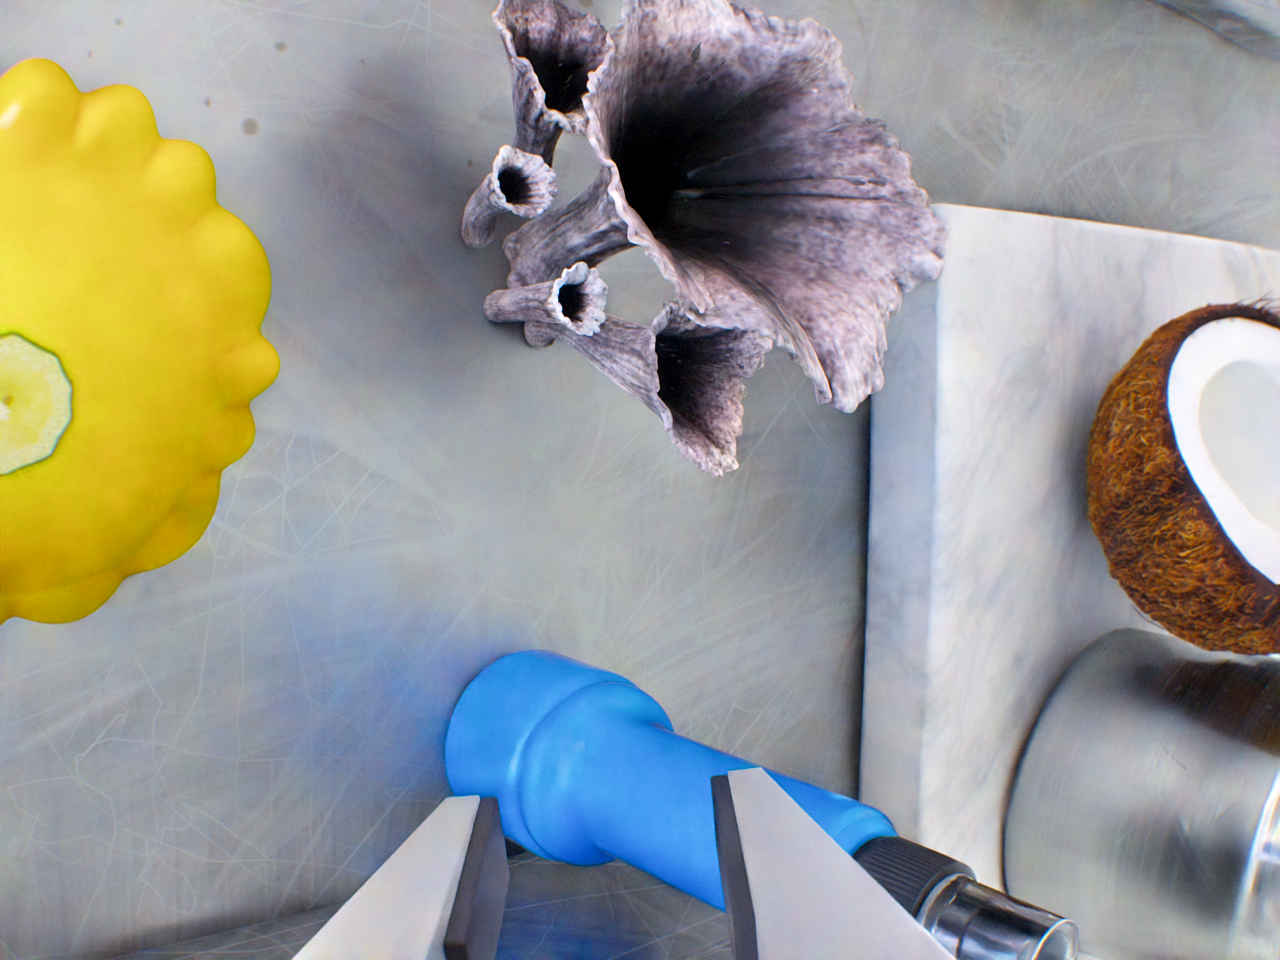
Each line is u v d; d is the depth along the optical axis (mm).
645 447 316
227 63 233
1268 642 347
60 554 187
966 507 358
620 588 317
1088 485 379
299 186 248
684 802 238
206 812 251
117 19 217
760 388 340
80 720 231
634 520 317
